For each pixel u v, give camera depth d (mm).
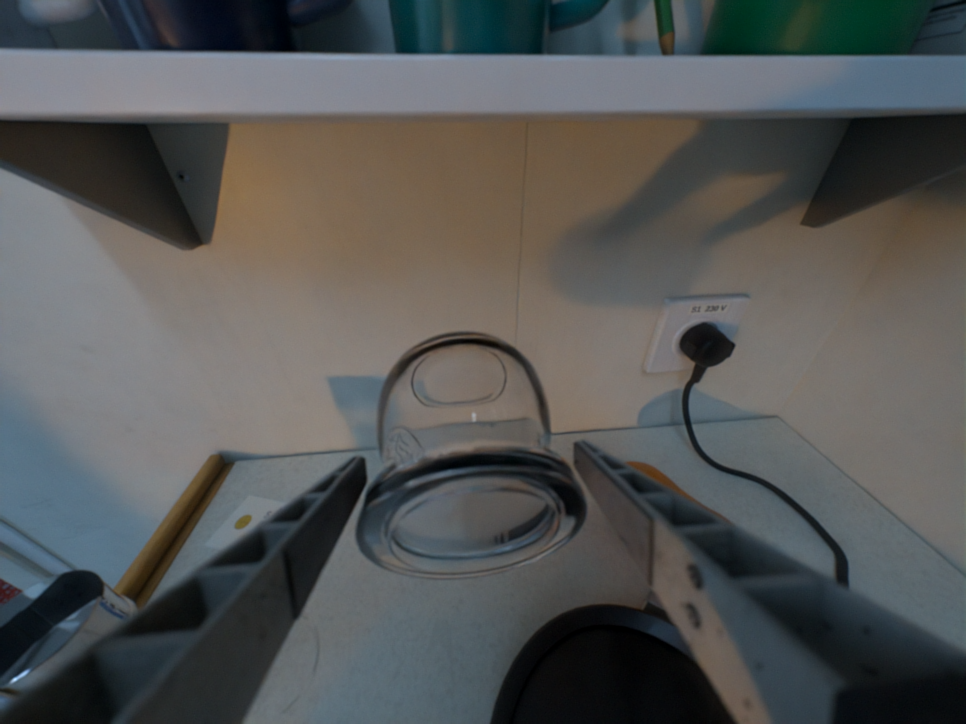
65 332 294
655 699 216
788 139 265
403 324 321
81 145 182
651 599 257
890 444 333
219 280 282
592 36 219
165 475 402
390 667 242
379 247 280
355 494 109
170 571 296
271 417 369
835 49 151
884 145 243
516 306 322
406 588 283
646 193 277
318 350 328
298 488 363
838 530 321
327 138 235
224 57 117
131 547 473
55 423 345
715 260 316
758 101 140
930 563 297
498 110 133
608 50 224
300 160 241
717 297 330
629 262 309
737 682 51
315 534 81
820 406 395
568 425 422
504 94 130
